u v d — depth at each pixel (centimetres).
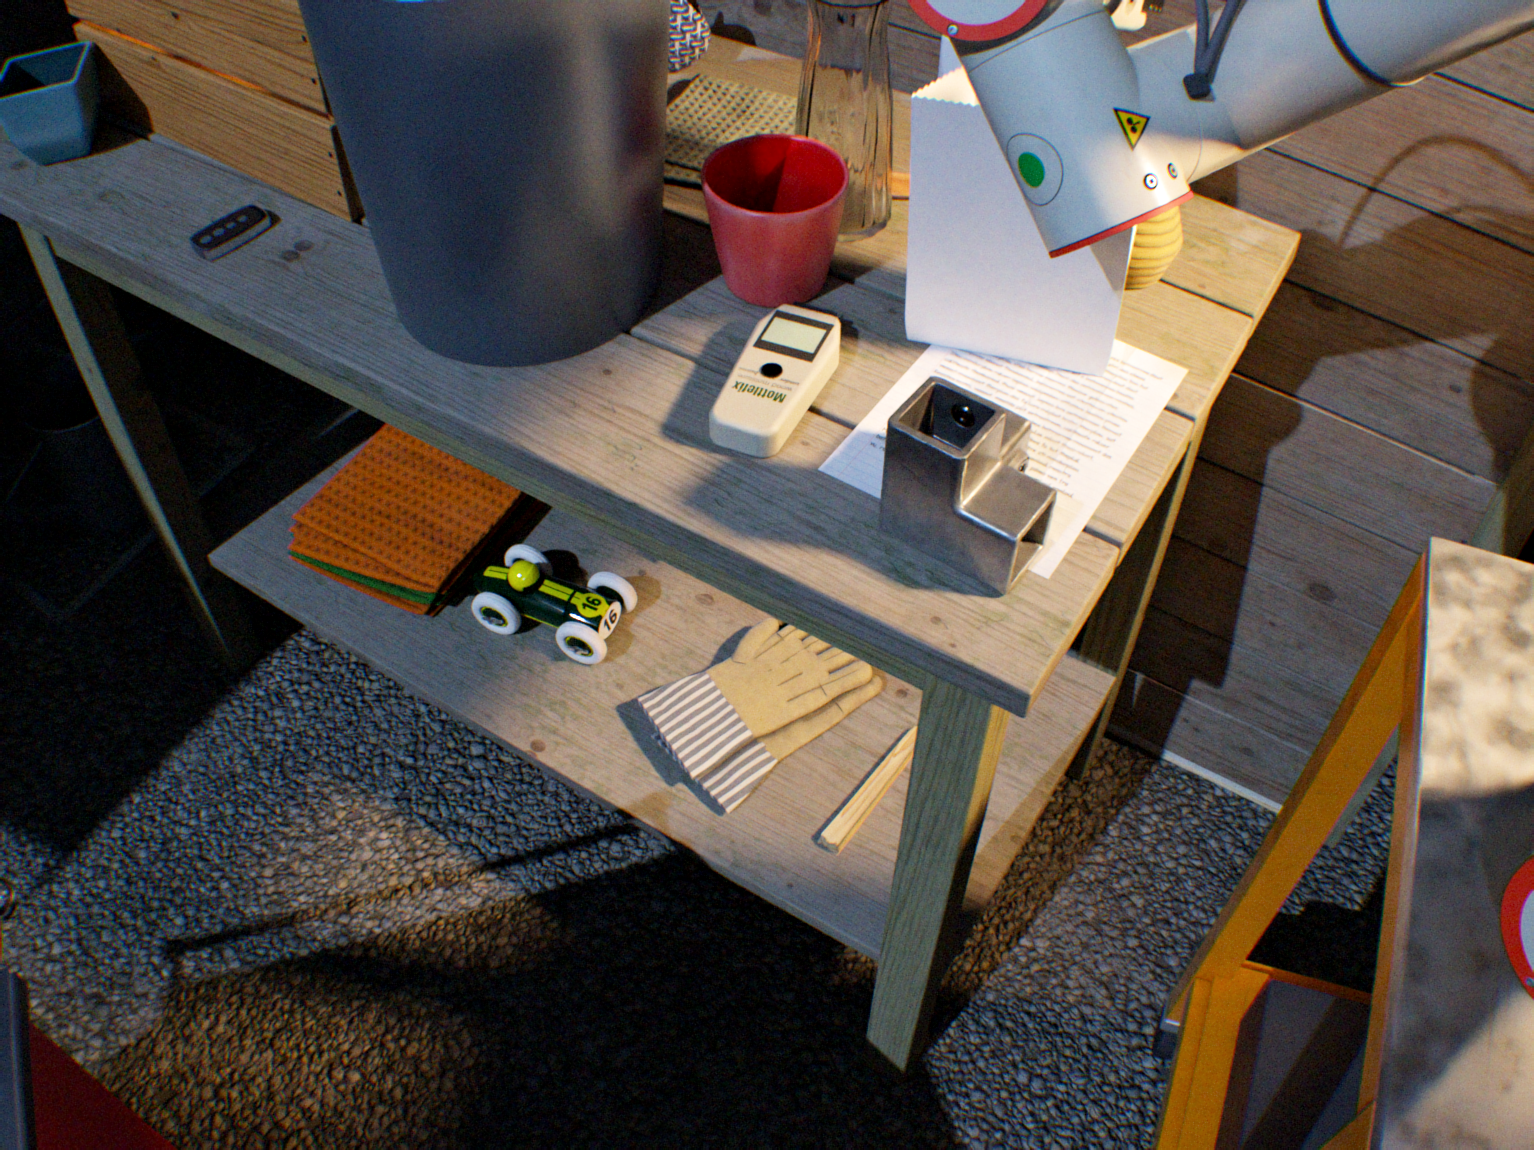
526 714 146.3
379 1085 140.5
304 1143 135.7
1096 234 63.9
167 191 112.1
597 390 94.5
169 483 150.5
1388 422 117.2
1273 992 115.1
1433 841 68.8
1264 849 111.9
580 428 92.0
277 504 166.2
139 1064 140.4
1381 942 69.6
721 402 89.8
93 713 171.6
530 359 95.6
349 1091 139.9
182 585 164.8
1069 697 148.1
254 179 113.4
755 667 146.4
